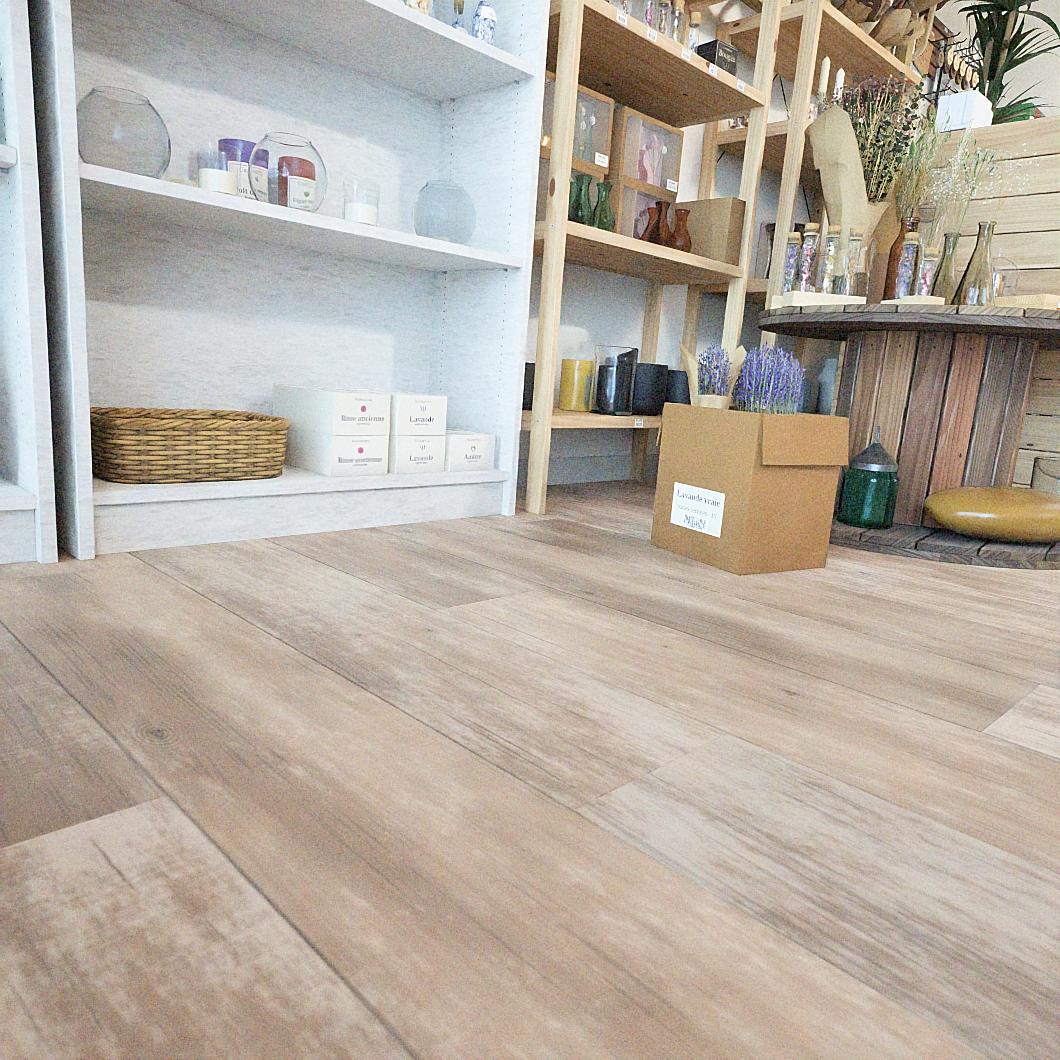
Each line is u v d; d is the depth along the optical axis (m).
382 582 1.058
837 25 2.096
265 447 1.249
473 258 1.426
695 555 1.326
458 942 0.414
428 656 0.807
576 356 2.055
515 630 0.906
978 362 1.575
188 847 0.476
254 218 1.178
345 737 0.624
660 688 0.770
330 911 0.430
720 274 1.959
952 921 0.463
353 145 1.510
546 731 0.660
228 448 1.207
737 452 1.237
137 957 0.390
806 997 0.396
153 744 0.592
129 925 0.410
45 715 0.626
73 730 0.605
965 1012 0.396
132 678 0.704
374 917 0.428
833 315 1.524
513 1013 0.372
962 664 0.910
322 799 0.536
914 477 1.638
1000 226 1.993
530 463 1.635
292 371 1.508
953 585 1.292
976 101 2.030
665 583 1.165
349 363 1.589
